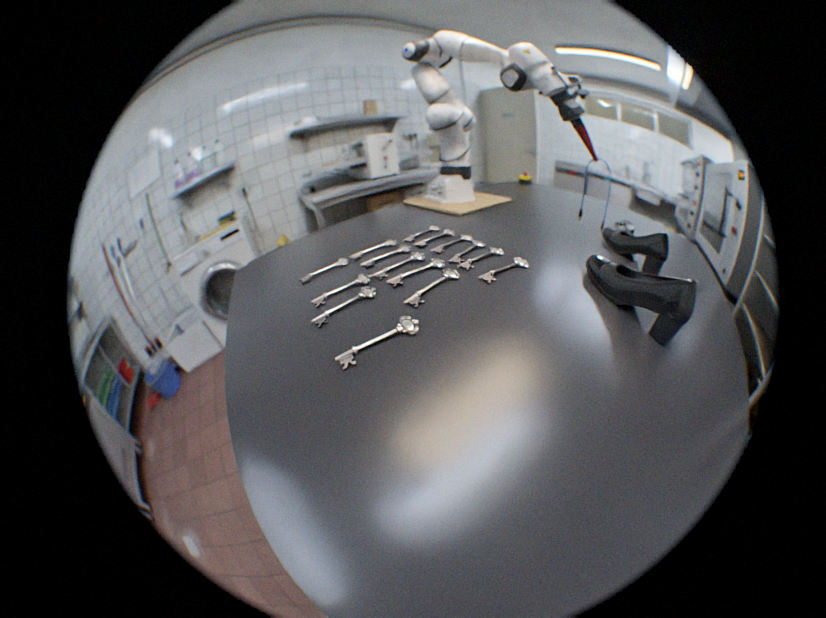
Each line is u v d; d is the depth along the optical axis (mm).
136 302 774
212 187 1087
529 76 319
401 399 214
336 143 1634
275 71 841
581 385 194
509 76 353
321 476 145
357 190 1448
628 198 2151
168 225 895
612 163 2459
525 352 245
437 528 108
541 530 88
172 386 859
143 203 585
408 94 1728
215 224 1249
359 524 110
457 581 61
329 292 373
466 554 84
